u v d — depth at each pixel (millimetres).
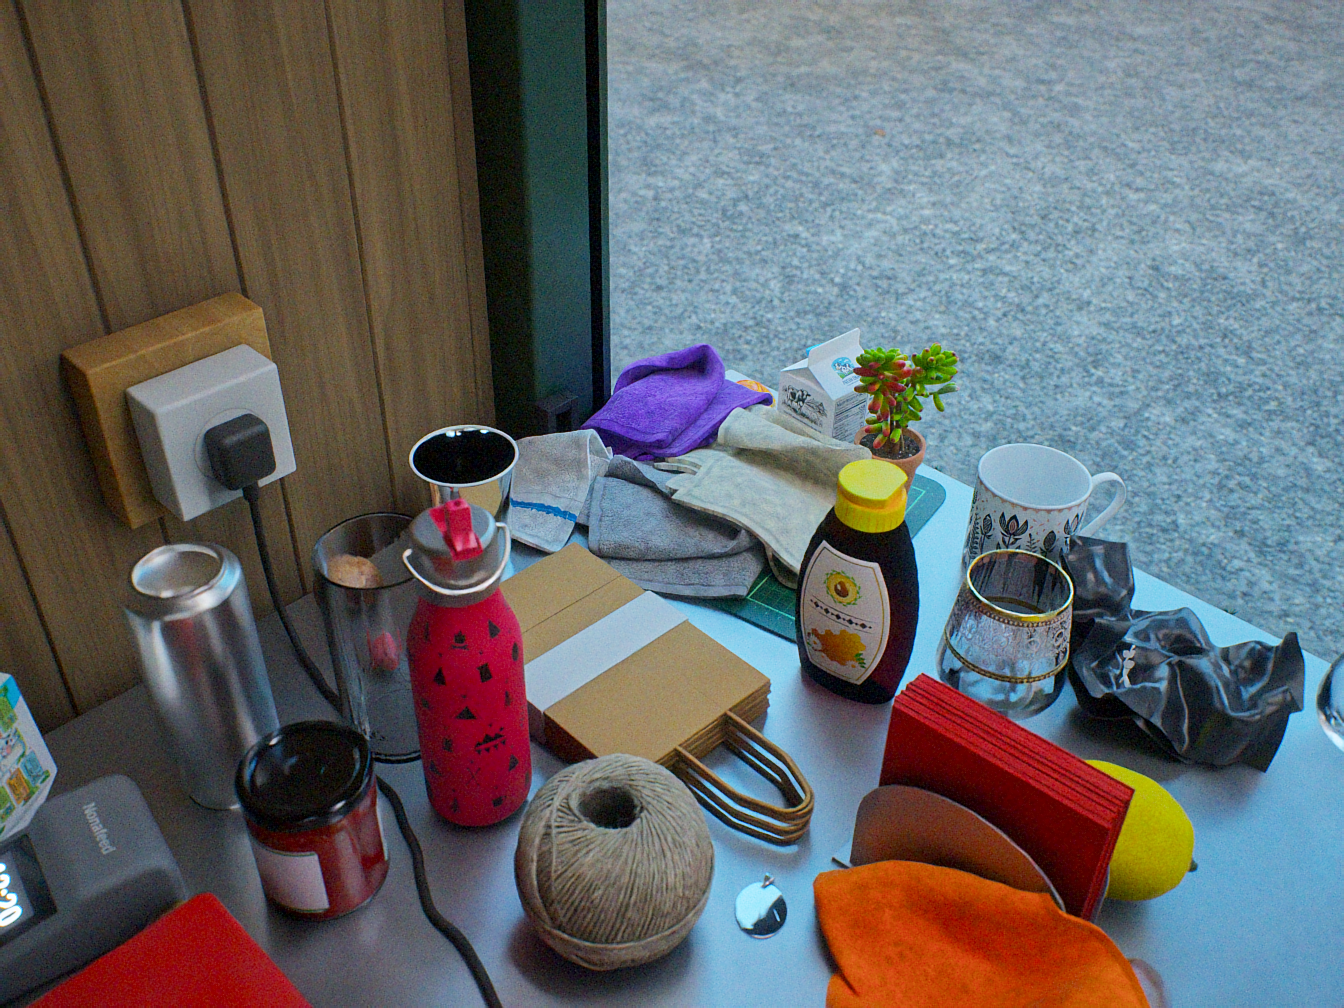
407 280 954
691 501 949
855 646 816
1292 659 855
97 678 903
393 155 896
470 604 666
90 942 676
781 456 1033
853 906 685
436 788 746
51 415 793
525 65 874
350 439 980
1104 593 842
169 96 760
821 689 864
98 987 575
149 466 805
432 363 1009
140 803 715
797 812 745
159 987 576
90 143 738
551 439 1021
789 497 971
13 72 692
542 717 804
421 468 925
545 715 801
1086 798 628
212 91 779
